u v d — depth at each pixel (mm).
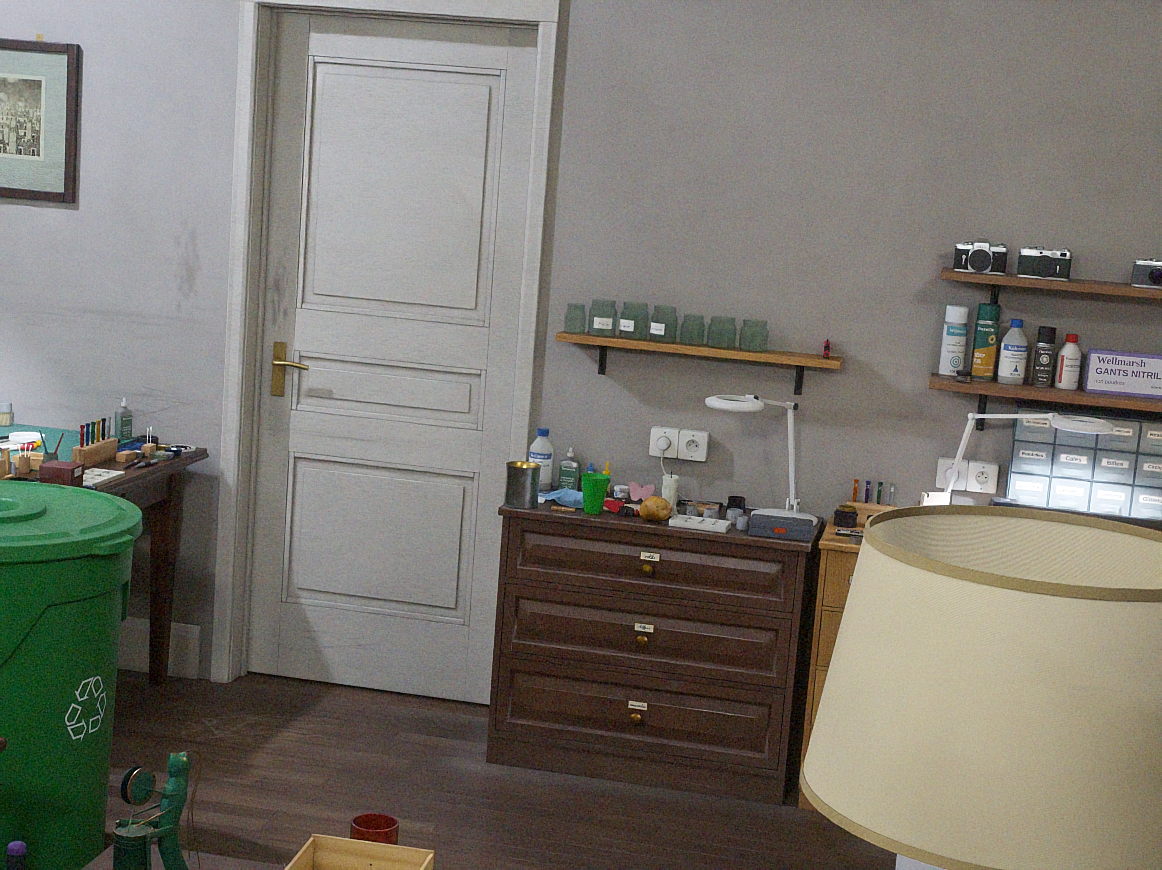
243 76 5564
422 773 5201
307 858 3120
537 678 5261
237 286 5665
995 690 1438
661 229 5383
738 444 5427
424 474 5771
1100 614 1424
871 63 5193
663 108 5332
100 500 4412
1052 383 5216
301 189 5708
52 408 5870
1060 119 5110
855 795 1511
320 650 5916
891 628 1501
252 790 4979
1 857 4085
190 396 5766
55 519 4186
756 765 5156
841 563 5022
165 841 3178
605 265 5433
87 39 5667
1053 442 5110
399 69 5602
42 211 5780
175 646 5882
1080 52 5074
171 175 5674
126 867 3105
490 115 5564
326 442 5810
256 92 5580
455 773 5220
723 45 5271
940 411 5292
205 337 5727
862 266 5279
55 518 4195
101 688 4212
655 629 5161
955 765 1449
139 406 5807
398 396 5745
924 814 1461
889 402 5318
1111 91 5072
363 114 5638
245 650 5945
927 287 5249
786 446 5399
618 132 5369
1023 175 5151
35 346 5851
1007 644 1435
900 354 5292
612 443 5506
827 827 5029
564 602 5206
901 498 5351
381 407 5769
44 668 4050
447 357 5688
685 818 5014
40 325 5837
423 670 5852
